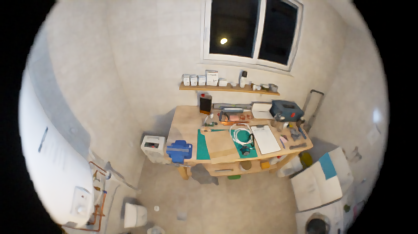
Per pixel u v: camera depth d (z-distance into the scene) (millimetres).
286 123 929
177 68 905
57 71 198
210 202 1107
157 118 1327
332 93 869
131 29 617
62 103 285
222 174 1200
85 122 513
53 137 112
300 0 339
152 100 1136
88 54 445
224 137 869
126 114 1110
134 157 1226
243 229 782
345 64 504
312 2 285
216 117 1054
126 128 1106
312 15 394
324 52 613
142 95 1087
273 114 1062
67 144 196
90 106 568
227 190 1232
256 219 864
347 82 542
